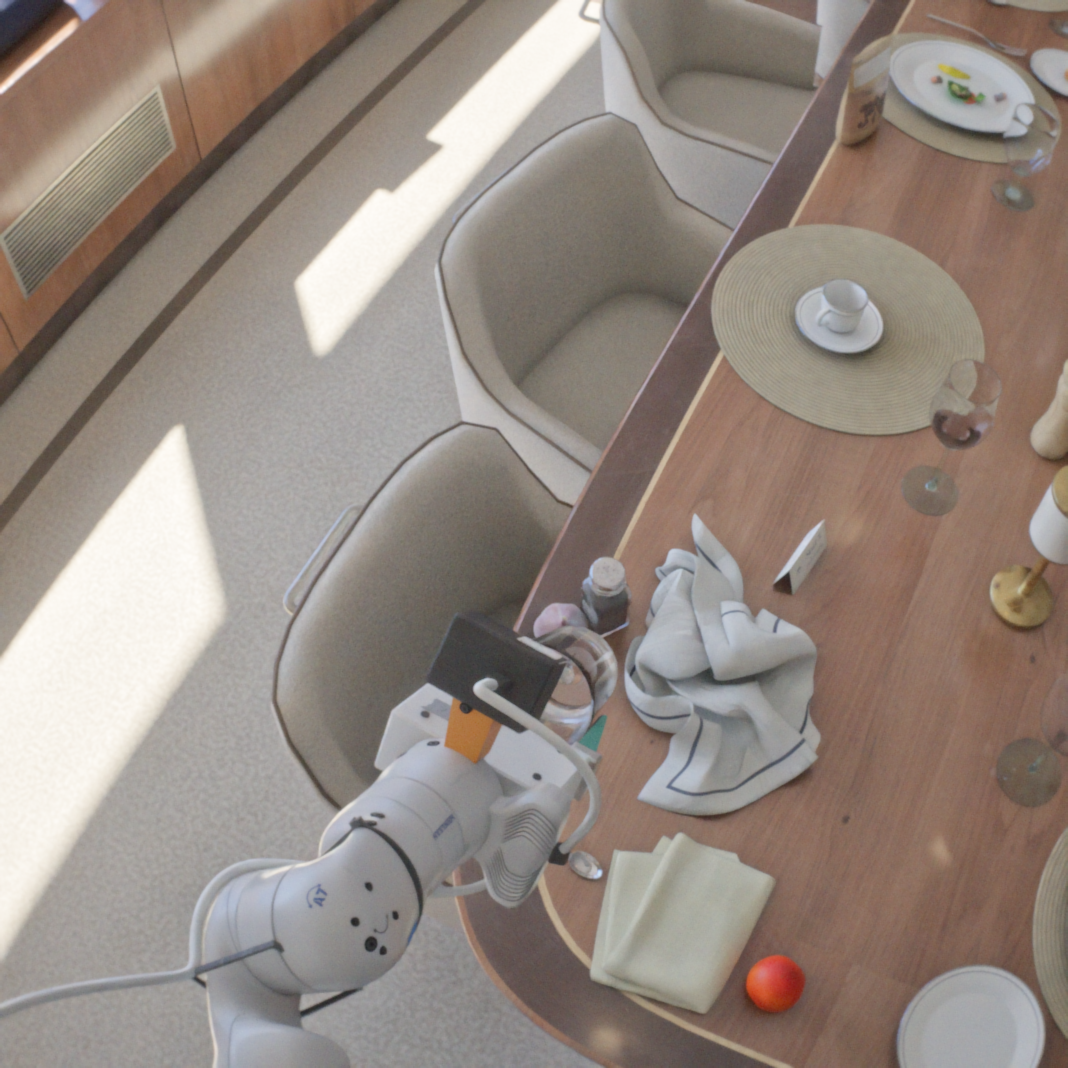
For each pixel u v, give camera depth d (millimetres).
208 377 2479
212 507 2298
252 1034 510
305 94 3019
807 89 2242
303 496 2307
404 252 2664
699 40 2208
